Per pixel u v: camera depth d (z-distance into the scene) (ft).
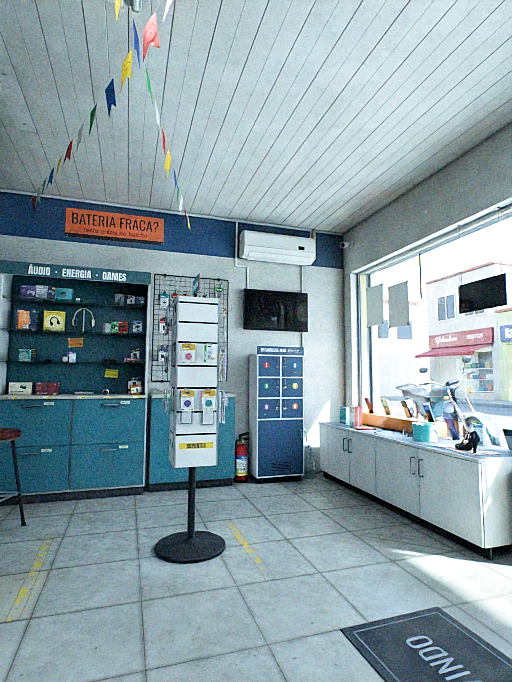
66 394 11.533
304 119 8.516
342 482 12.372
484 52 6.732
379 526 8.972
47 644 4.950
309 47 6.655
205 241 13.543
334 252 15.059
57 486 10.490
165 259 13.071
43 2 5.882
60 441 10.605
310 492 11.617
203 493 11.448
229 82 7.451
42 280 11.852
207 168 10.519
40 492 10.416
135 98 7.894
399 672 4.493
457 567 7.040
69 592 6.148
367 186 11.450
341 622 5.433
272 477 12.682
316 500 10.856
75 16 6.108
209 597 6.031
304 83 7.468
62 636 5.105
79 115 8.429
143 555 7.440
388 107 8.113
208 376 7.780
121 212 12.769
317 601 5.940
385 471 10.075
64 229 12.200
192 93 7.746
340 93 7.733
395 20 6.147
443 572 6.855
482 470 7.437
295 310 14.041
